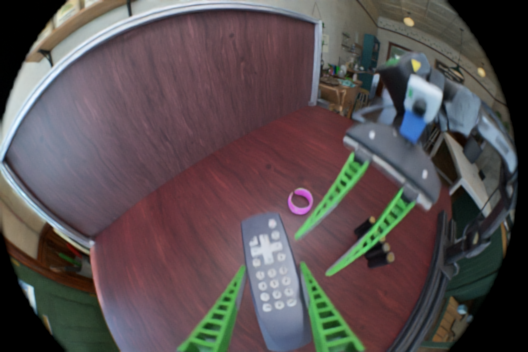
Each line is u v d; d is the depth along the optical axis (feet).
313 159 1.773
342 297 0.776
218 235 1.248
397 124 0.368
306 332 0.238
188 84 1.236
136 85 0.878
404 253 0.847
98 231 1.175
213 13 0.815
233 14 0.924
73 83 0.368
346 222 1.204
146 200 1.553
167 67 0.977
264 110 2.180
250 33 1.209
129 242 1.174
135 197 1.479
